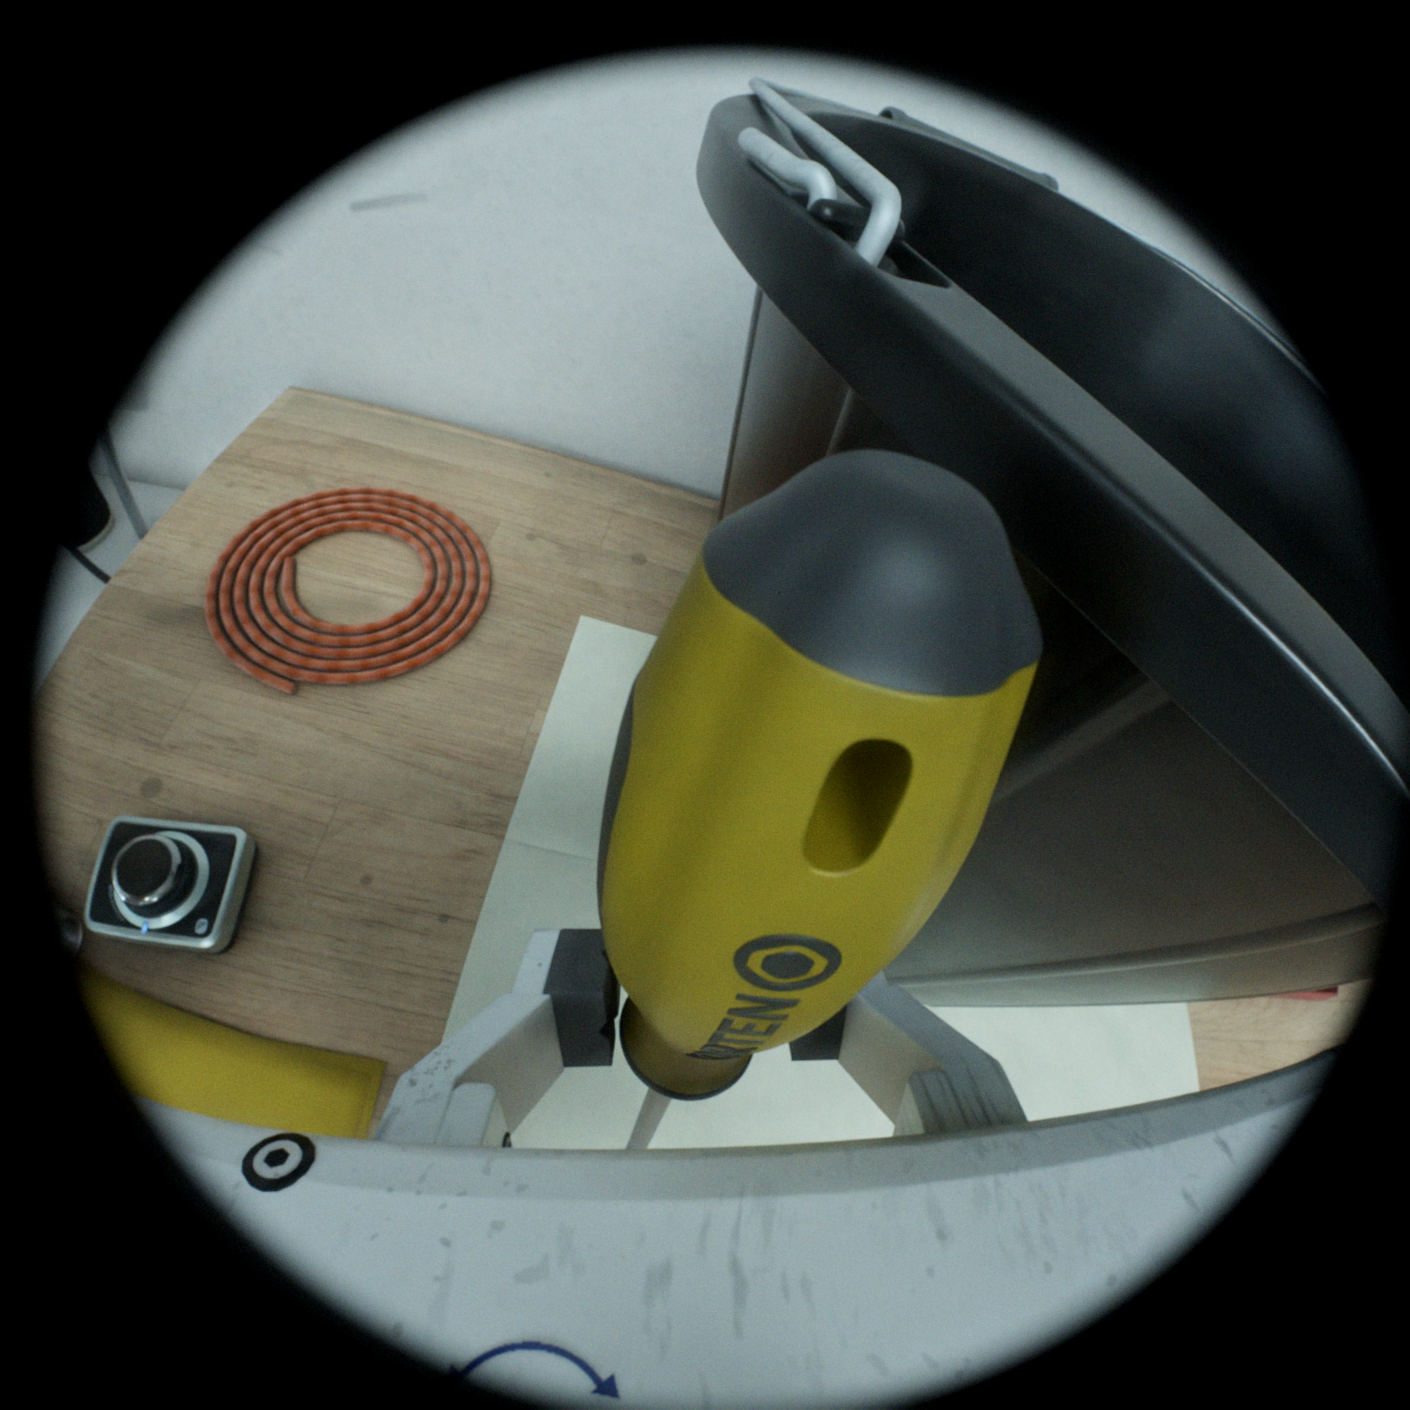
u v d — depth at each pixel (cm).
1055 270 23.4
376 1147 5.9
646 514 42.7
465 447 41.3
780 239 7.1
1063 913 11.9
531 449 43.0
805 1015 6.1
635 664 35.7
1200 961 10.9
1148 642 5.5
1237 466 25.3
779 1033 6.5
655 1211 5.4
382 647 31.0
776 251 7.3
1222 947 9.9
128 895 19.7
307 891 24.7
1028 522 5.8
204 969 21.9
